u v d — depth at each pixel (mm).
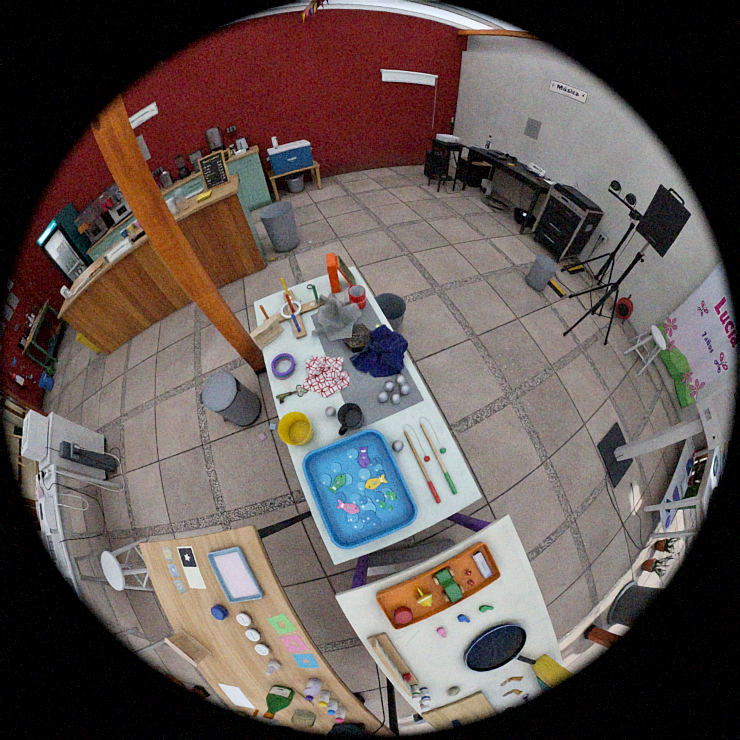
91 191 1250
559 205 1783
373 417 929
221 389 1203
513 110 1746
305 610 952
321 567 1100
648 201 935
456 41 1194
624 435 1311
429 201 2782
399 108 2460
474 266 2145
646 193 902
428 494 794
